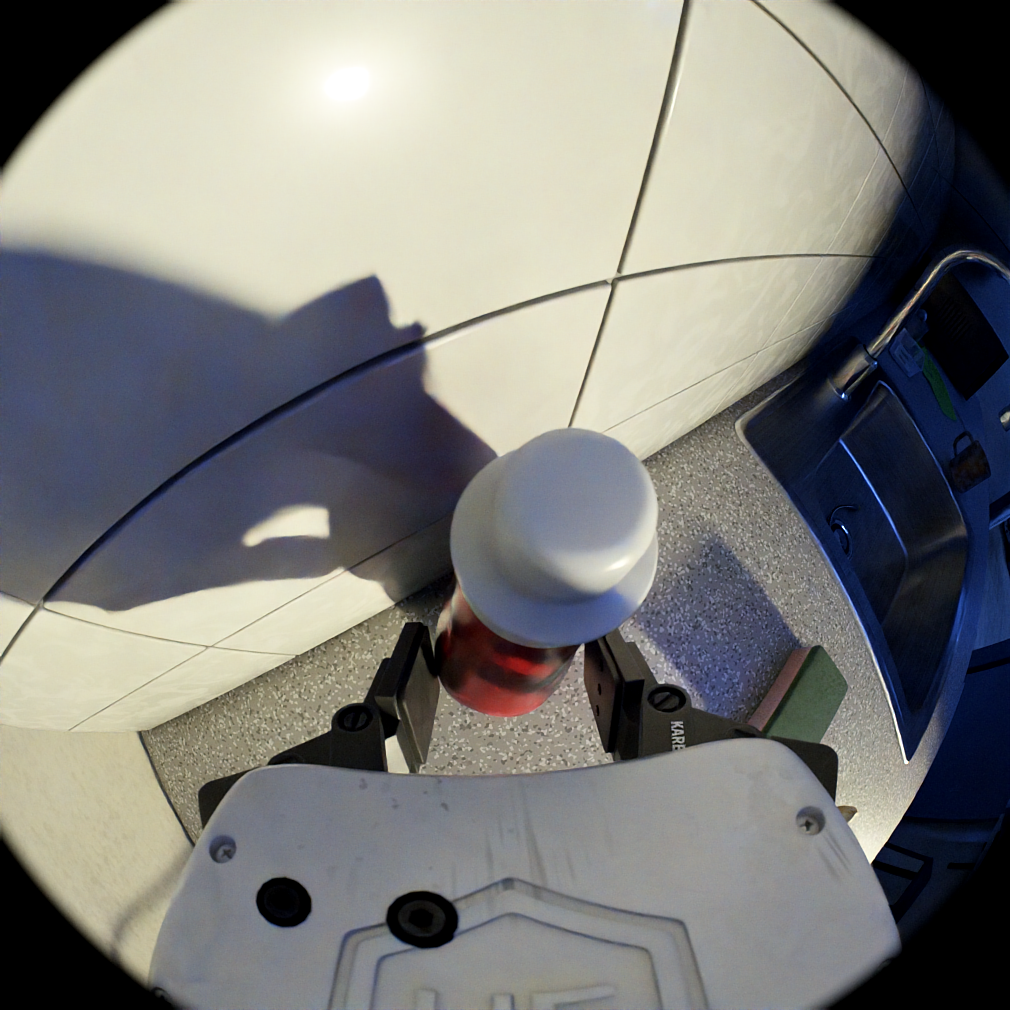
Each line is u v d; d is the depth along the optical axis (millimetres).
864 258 177
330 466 92
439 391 93
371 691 93
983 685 509
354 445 92
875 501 498
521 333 90
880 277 282
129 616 79
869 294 328
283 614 154
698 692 228
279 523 98
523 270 72
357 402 80
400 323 68
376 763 62
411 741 86
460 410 105
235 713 206
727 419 326
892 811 142
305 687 221
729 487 296
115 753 139
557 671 85
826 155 57
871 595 423
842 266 166
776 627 247
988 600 1074
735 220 83
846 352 411
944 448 366
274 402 65
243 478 75
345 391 75
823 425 335
